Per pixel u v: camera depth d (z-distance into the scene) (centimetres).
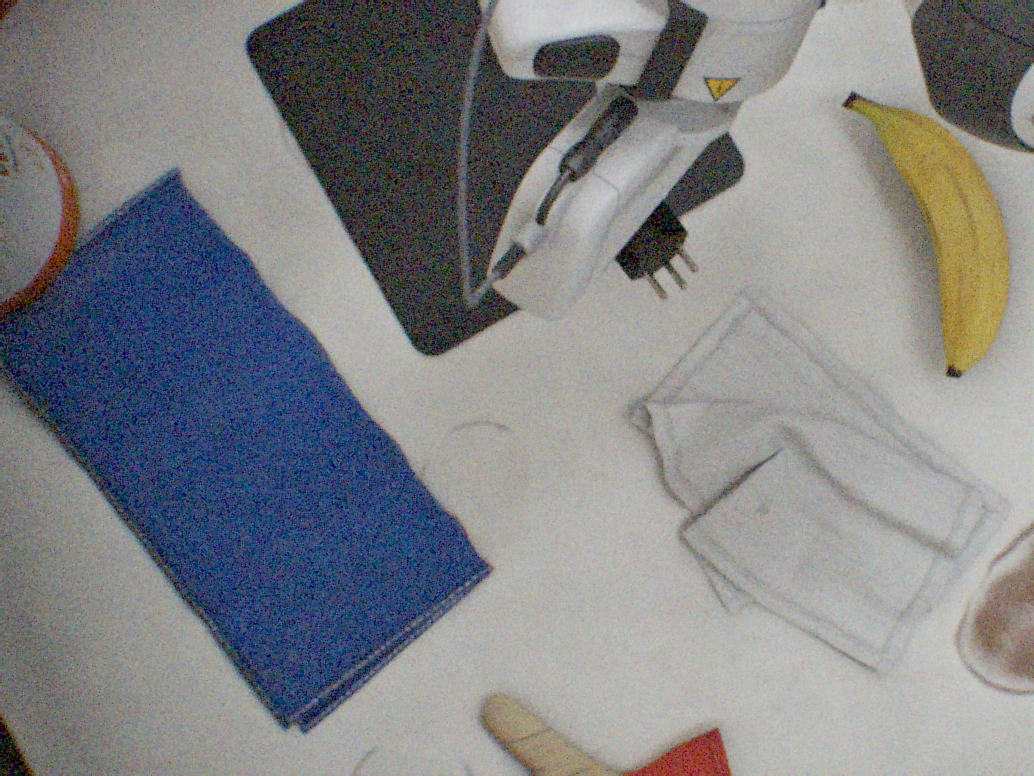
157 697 90.2
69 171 92.2
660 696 90.2
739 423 89.0
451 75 93.2
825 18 93.7
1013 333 92.0
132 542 91.0
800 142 93.0
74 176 93.0
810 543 90.6
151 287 91.0
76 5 93.9
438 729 90.0
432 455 91.4
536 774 89.0
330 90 93.2
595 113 64.8
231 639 90.0
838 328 92.0
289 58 93.3
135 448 91.0
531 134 92.9
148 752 90.0
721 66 61.3
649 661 90.3
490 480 91.3
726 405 90.4
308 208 92.8
